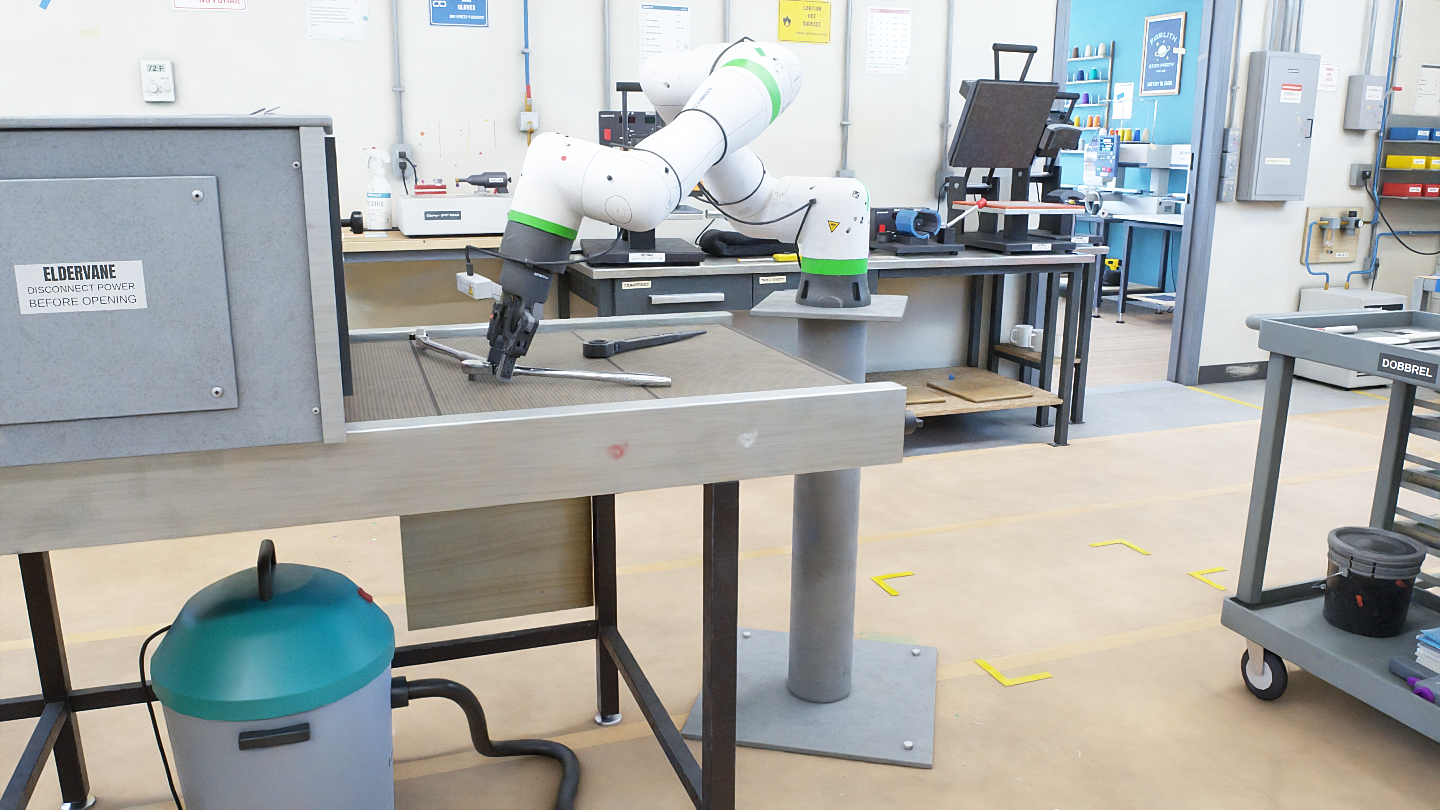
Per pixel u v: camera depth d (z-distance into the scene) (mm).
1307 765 2055
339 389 1155
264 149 1080
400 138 3854
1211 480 3885
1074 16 8781
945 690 2361
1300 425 4685
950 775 2036
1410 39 5493
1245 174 5231
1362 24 5351
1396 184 5503
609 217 1455
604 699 2196
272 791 1537
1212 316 5433
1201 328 5410
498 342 1556
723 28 4199
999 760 2086
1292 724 2208
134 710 2225
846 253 2054
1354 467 4053
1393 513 2407
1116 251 8541
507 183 3904
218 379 1111
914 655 2500
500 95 3964
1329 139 5445
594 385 1516
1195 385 5483
